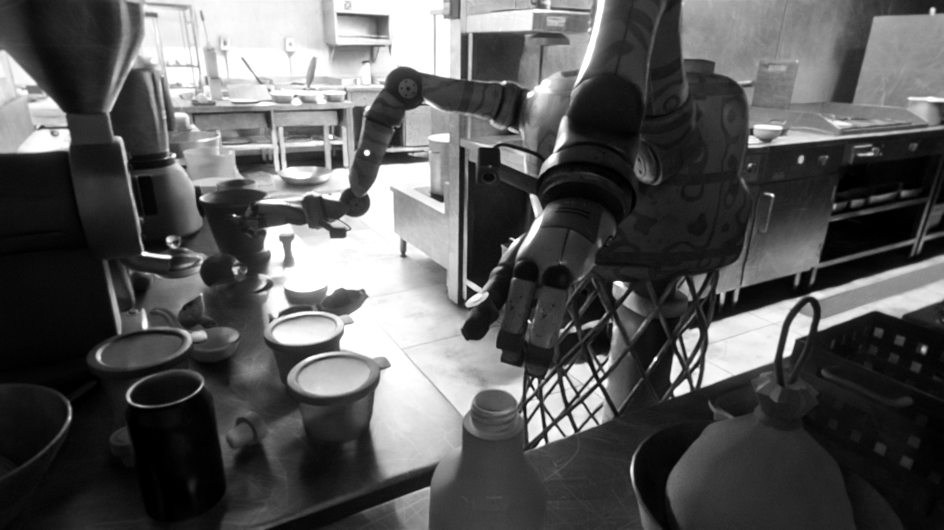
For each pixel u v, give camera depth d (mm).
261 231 972
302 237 4019
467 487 333
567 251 318
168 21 5672
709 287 2775
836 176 3000
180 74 5862
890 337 639
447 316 2870
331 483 545
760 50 3509
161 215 1157
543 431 1013
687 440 528
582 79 421
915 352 621
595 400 2201
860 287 3336
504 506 331
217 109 3915
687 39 3196
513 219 3010
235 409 653
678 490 446
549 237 325
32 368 701
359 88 6055
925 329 609
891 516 429
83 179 652
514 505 334
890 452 520
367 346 796
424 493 534
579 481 554
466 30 2505
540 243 322
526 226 3018
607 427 633
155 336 617
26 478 452
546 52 2698
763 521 391
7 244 646
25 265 675
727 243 895
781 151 2712
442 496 350
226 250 1059
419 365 2421
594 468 571
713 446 435
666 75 605
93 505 515
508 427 323
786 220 2910
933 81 3553
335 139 6167
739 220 889
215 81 4188
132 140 1123
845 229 3800
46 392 536
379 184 5629
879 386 519
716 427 459
